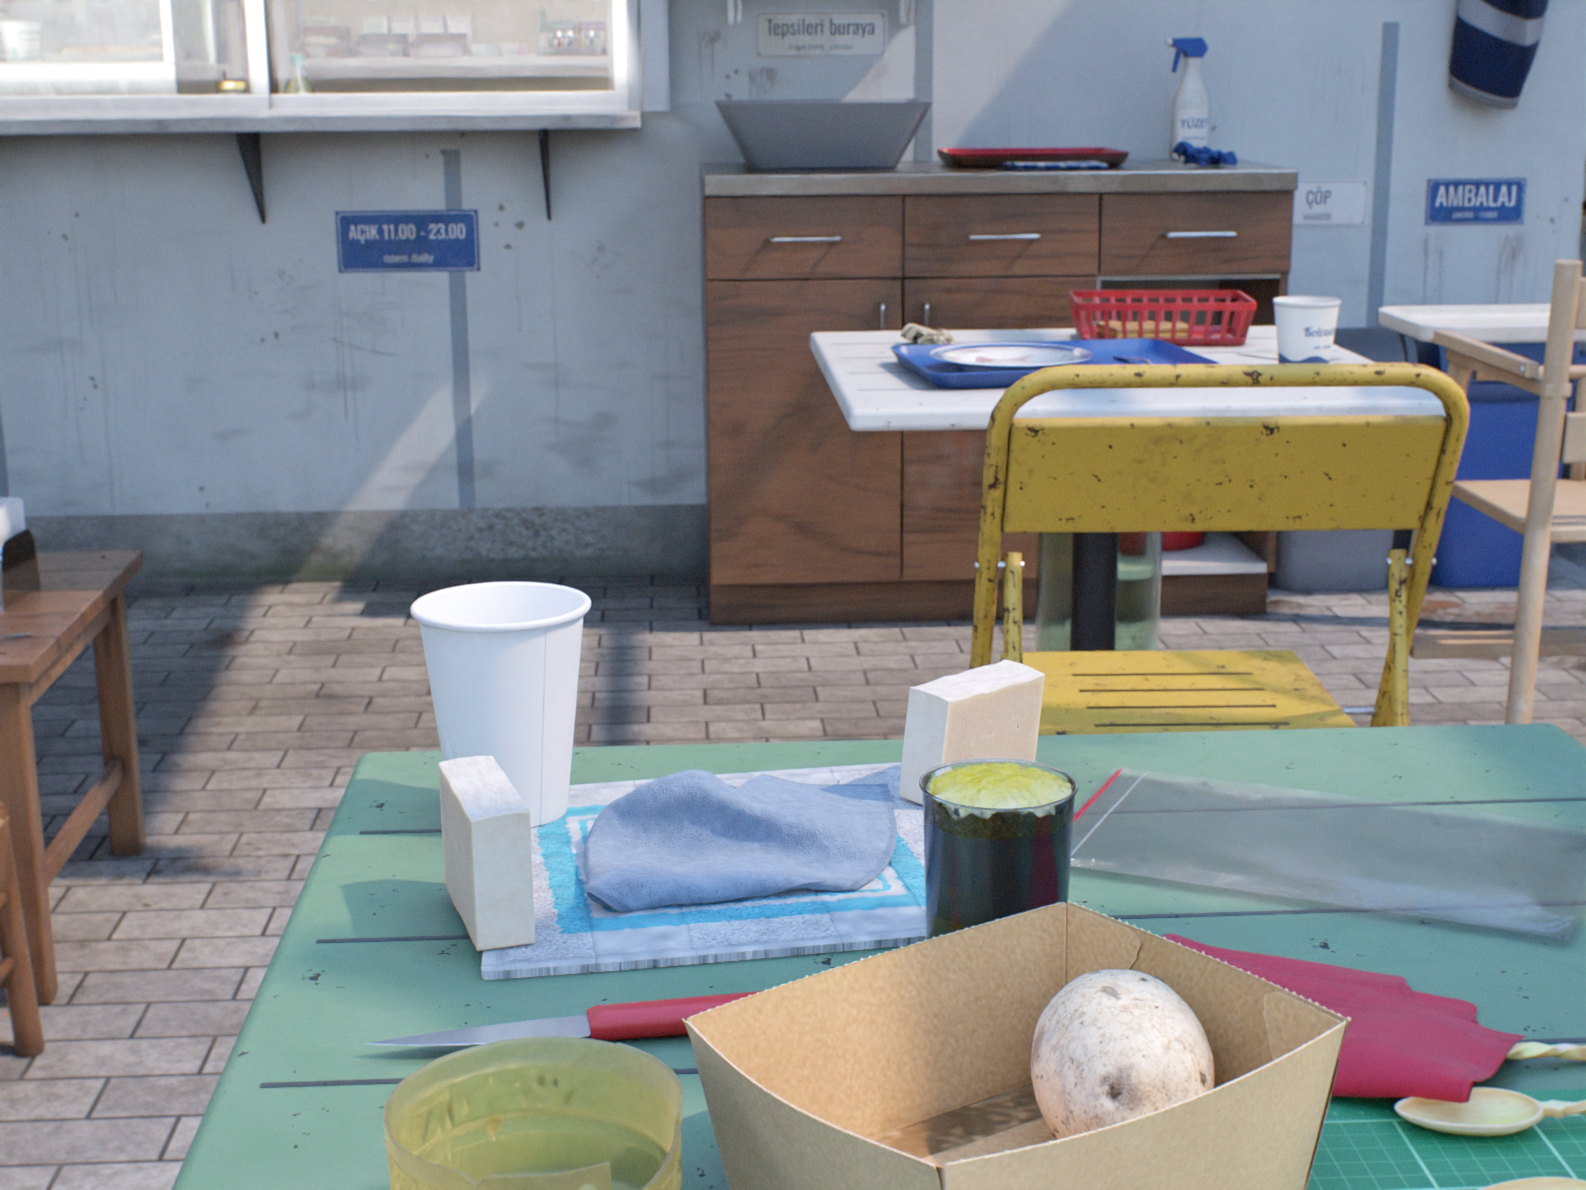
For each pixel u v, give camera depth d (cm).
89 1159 226.8
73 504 469.2
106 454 467.0
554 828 109.4
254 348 463.5
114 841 312.2
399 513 474.1
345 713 381.1
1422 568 213.7
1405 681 213.3
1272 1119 71.0
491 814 93.1
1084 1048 73.5
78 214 454.4
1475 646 300.3
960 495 427.5
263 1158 77.6
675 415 472.7
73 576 293.0
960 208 413.8
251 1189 75.4
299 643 426.9
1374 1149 77.2
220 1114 80.8
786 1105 67.7
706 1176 76.1
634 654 417.5
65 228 454.9
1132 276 421.1
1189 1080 73.0
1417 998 89.6
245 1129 79.7
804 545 428.0
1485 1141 77.7
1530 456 457.6
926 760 111.3
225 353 463.3
